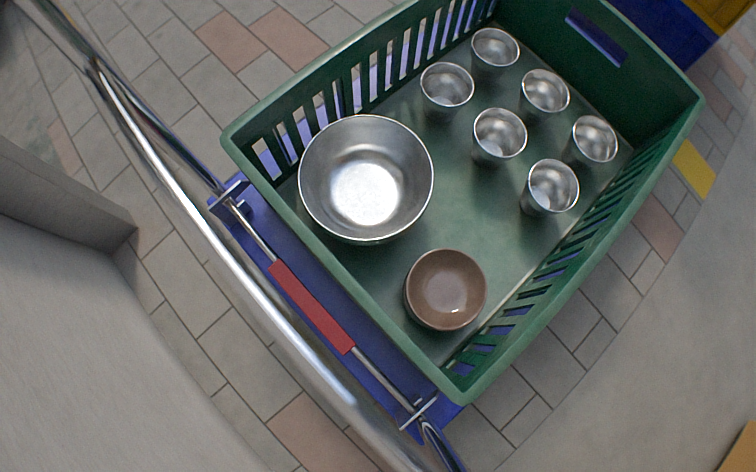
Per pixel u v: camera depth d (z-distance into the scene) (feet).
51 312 1.404
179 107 2.695
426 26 1.677
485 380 1.124
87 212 1.972
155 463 1.314
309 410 2.222
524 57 2.088
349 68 1.521
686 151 2.598
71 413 1.103
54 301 1.479
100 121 2.692
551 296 1.221
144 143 0.671
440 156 1.943
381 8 2.880
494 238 1.847
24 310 1.231
